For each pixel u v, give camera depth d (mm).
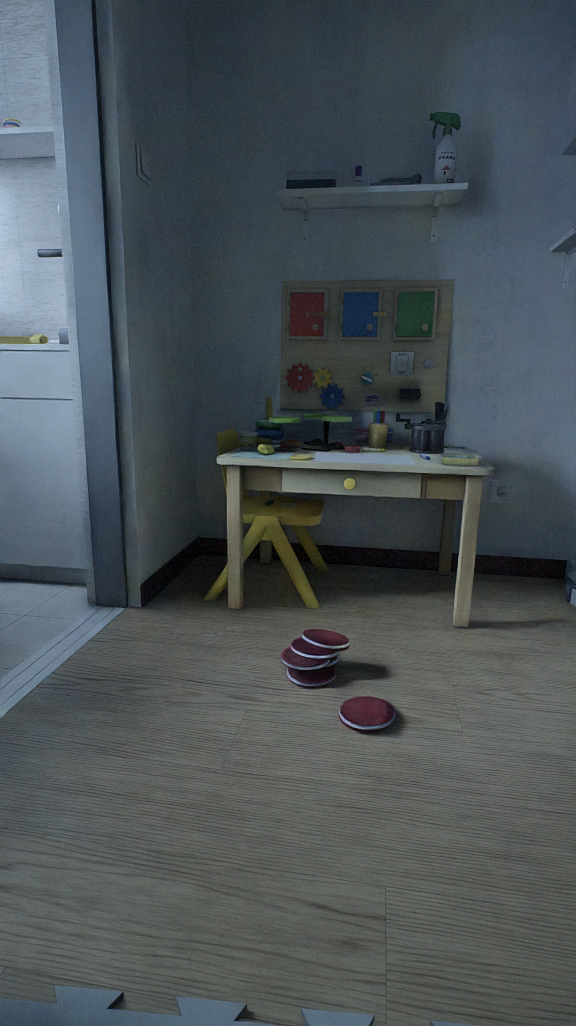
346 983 674
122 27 1456
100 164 1464
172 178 1839
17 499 1875
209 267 2050
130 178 1546
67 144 1466
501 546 2113
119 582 1741
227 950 711
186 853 855
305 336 2037
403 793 988
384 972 688
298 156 1918
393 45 1800
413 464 1578
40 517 1877
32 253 2143
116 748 1095
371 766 1056
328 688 1322
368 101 1847
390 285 1952
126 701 1255
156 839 880
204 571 2115
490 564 2124
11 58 1994
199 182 1988
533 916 763
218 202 1993
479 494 1560
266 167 1942
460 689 1328
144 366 1704
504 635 1618
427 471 1553
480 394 2001
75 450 1800
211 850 861
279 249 1997
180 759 1066
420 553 2158
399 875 823
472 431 2034
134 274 1603
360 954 709
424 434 1821
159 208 1750
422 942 725
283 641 1557
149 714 1208
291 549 1778
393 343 1994
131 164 1548
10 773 1021
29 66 1990
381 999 657
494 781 1022
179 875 817
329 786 1002
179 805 951
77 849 859
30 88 2007
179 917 753
